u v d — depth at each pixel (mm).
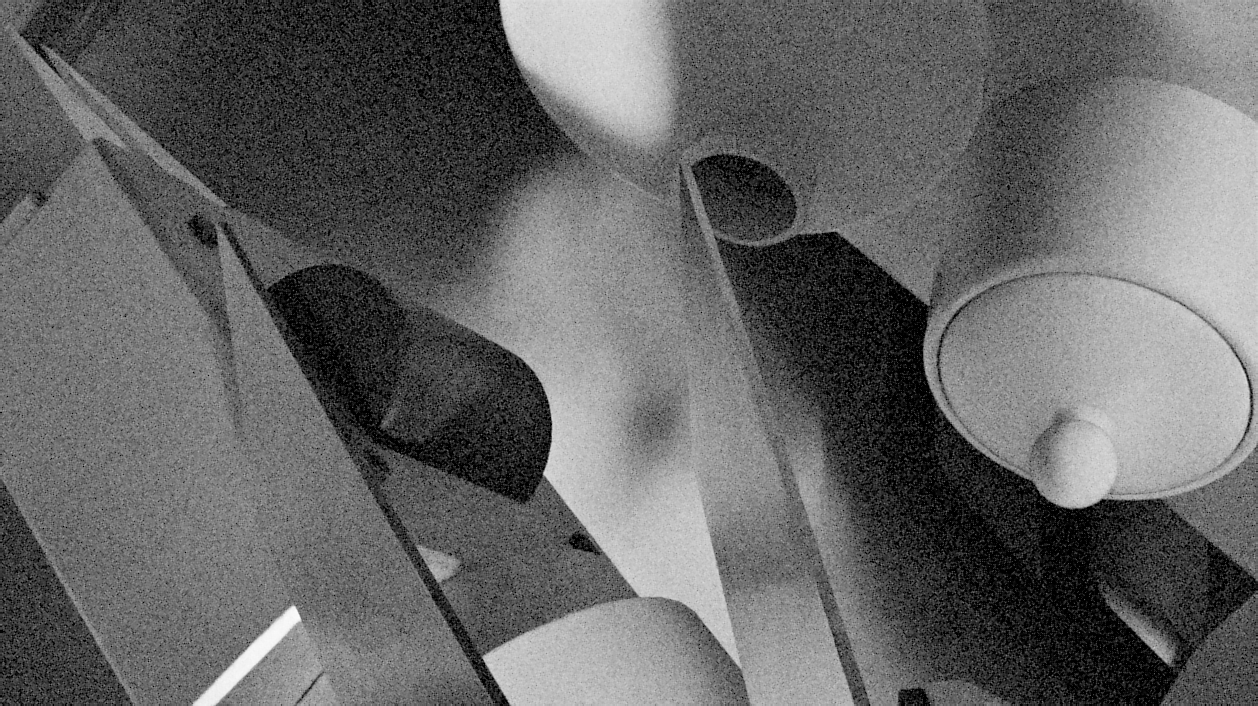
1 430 302
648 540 596
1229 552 619
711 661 289
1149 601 716
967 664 652
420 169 601
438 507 302
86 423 295
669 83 456
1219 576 744
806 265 680
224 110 568
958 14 415
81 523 291
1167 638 714
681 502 609
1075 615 640
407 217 591
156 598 282
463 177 609
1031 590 627
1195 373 473
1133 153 483
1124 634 644
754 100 452
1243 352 470
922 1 416
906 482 620
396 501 288
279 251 343
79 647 483
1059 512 651
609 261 630
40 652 477
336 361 308
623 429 607
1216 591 740
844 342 676
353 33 606
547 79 468
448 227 599
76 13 517
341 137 589
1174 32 484
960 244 499
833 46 433
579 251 624
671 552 600
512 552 314
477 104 623
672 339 632
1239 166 485
